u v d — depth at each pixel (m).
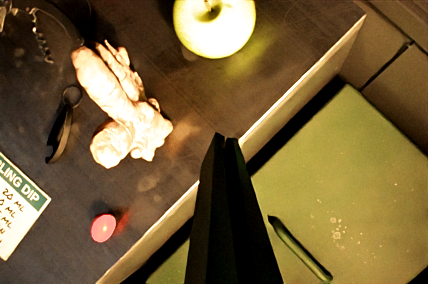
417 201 0.623
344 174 0.646
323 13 0.400
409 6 0.346
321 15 0.400
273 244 0.666
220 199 0.129
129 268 0.599
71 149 0.453
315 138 0.656
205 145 0.422
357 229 0.640
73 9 0.456
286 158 0.665
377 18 0.428
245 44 0.415
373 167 0.637
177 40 0.430
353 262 0.640
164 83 0.432
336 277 0.645
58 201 0.455
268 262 0.111
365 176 0.639
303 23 0.404
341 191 0.646
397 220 0.628
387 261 0.630
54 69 0.460
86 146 0.449
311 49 0.402
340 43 0.408
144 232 0.434
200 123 0.423
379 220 0.633
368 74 0.635
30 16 0.457
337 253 0.645
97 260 0.444
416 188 0.623
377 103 0.747
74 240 0.450
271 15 0.411
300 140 0.661
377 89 0.665
